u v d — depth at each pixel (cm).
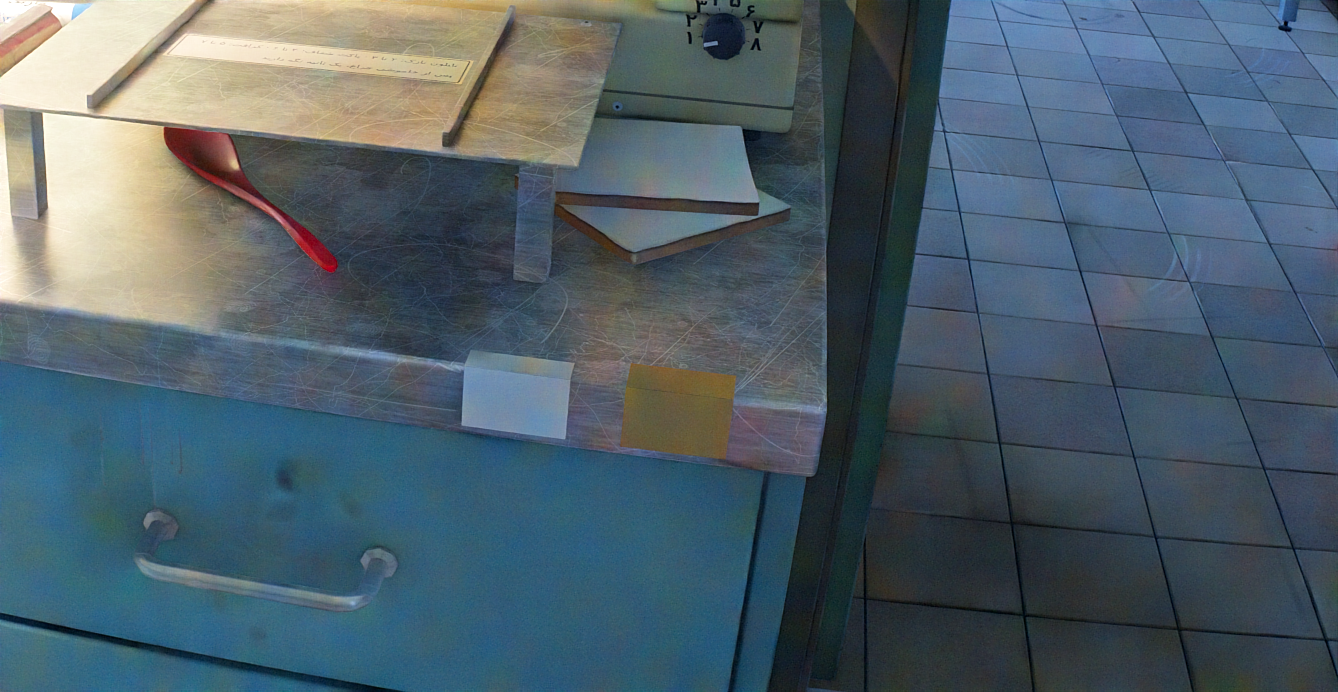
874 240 137.2
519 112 82.2
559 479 74.8
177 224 86.2
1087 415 230.2
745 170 88.0
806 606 151.0
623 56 95.6
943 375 242.9
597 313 77.0
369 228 85.6
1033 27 393.6
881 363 164.3
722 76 94.3
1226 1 414.6
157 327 76.6
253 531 80.6
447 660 80.1
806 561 149.4
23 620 87.8
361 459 77.4
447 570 78.2
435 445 76.0
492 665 79.5
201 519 81.3
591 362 72.8
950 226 290.7
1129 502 209.2
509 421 73.0
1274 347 245.4
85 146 95.7
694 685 76.6
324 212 87.4
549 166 76.5
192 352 76.5
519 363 72.8
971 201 300.4
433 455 76.2
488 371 72.5
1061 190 304.2
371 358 73.9
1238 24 396.7
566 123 80.9
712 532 73.5
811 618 151.4
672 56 94.7
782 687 154.9
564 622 77.4
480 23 94.8
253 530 80.6
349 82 86.2
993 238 285.8
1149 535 202.1
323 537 79.6
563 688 78.8
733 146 91.0
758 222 84.7
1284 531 199.8
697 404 70.1
